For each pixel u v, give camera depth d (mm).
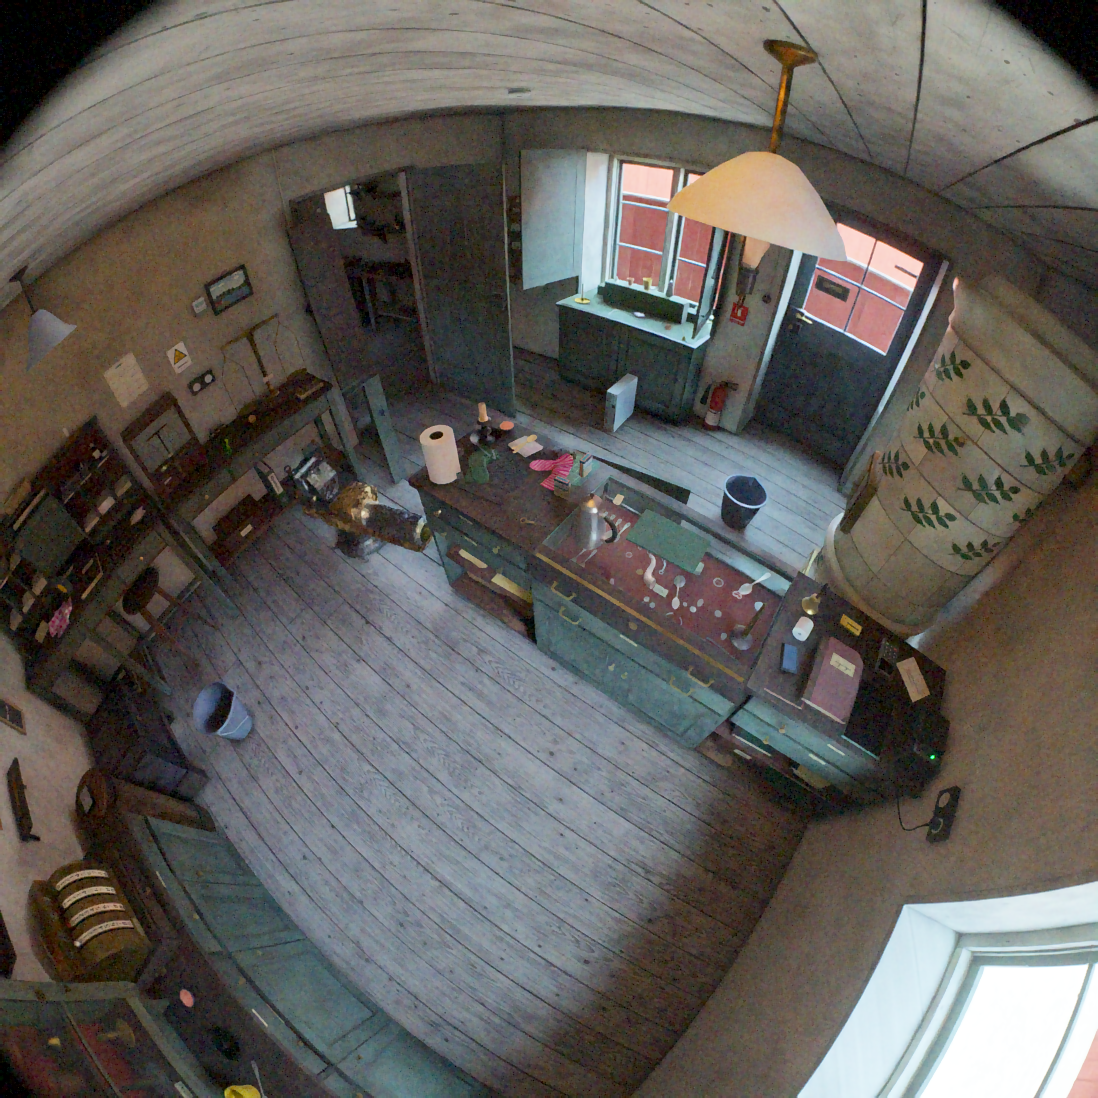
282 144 1183
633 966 1562
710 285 2292
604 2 229
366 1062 892
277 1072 620
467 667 2314
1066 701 641
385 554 2686
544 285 3355
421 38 328
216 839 1518
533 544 1601
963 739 1067
